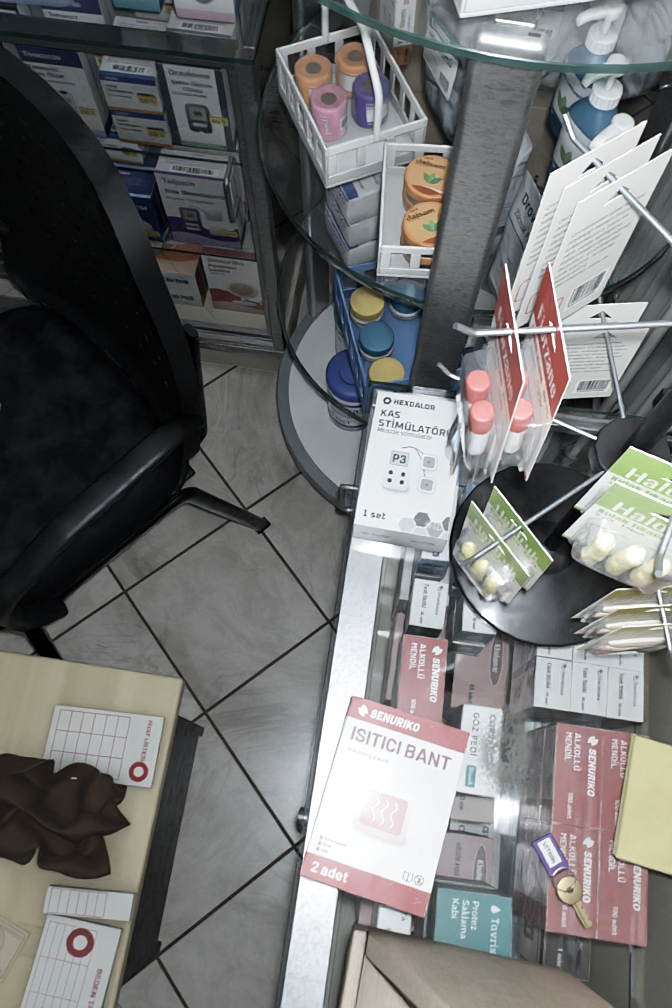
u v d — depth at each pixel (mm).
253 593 1755
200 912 1540
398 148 954
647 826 779
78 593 1751
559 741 894
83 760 1178
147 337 1281
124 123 1343
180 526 1806
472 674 1161
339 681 845
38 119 978
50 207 1216
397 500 853
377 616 1618
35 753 1189
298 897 774
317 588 1760
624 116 812
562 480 907
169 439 1131
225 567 1775
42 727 1202
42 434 1347
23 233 1329
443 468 866
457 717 941
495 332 444
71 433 1348
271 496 1833
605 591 862
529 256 547
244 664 1702
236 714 1667
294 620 1736
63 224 1234
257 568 1775
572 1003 595
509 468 914
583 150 490
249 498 1831
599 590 862
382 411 889
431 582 982
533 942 1101
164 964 1509
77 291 1371
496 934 837
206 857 1573
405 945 691
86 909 1101
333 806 761
